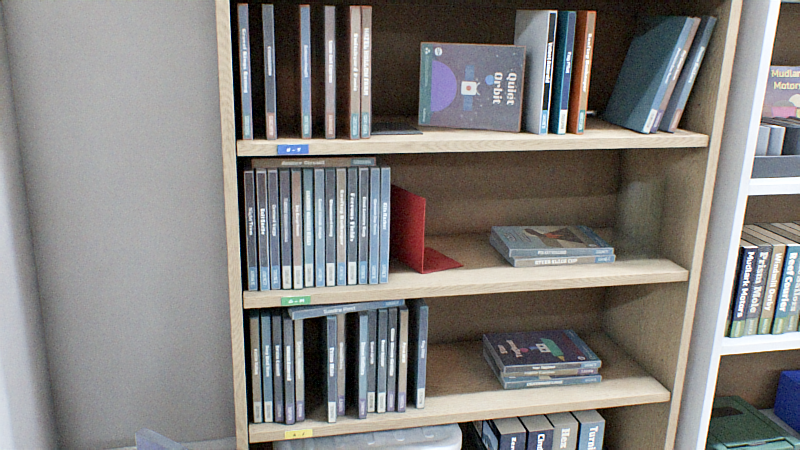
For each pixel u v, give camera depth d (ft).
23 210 4.031
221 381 4.686
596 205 4.772
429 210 4.537
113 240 4.281
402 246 4.037
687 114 3.992
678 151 4.088
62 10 3.872
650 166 4.376
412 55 4.233
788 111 4.691
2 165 3.710
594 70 4.495
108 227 4.253
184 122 4.170
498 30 4.296
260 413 3.824
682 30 3.666
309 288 3.662
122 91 4.052
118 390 4.558
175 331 4.524
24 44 3.882
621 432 4.846
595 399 4.150
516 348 4.448
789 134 4.118
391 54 4.206
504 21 4.288
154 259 4.364
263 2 3.979
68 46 3.929
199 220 4.352
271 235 3.547
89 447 4.629
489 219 4.641
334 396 3.809
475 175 4.533
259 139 3.427
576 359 4.324
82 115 4.045
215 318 4.553
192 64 4.087
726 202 4.030
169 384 4.618
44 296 4.292
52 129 4.034
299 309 3.651
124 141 4.132
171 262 4.391
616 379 4.381
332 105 3.423
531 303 4.886
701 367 4.313
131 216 4.262
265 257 3.561
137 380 4.565
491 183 4.572
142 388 4.588
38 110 3.991
